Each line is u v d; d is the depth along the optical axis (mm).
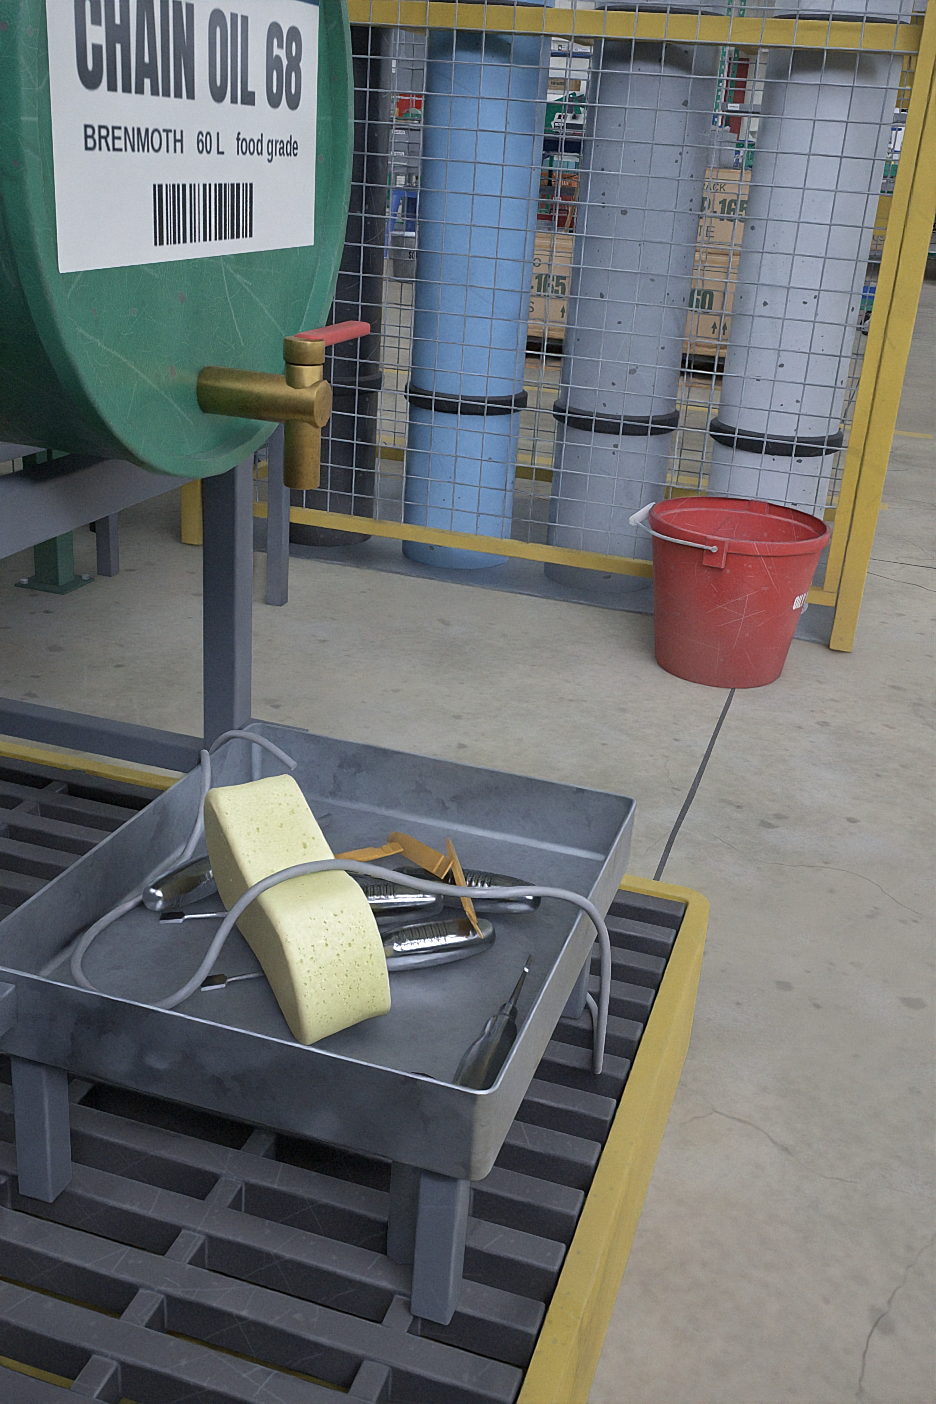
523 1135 947
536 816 1068
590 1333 875
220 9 760
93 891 915
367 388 2535
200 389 809
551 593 2608
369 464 2792
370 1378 760
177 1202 867
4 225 627
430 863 975
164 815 994
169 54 719
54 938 879
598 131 2371
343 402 2690
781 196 2304
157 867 997
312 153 901
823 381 2403
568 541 2627
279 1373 754
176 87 731
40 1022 781
